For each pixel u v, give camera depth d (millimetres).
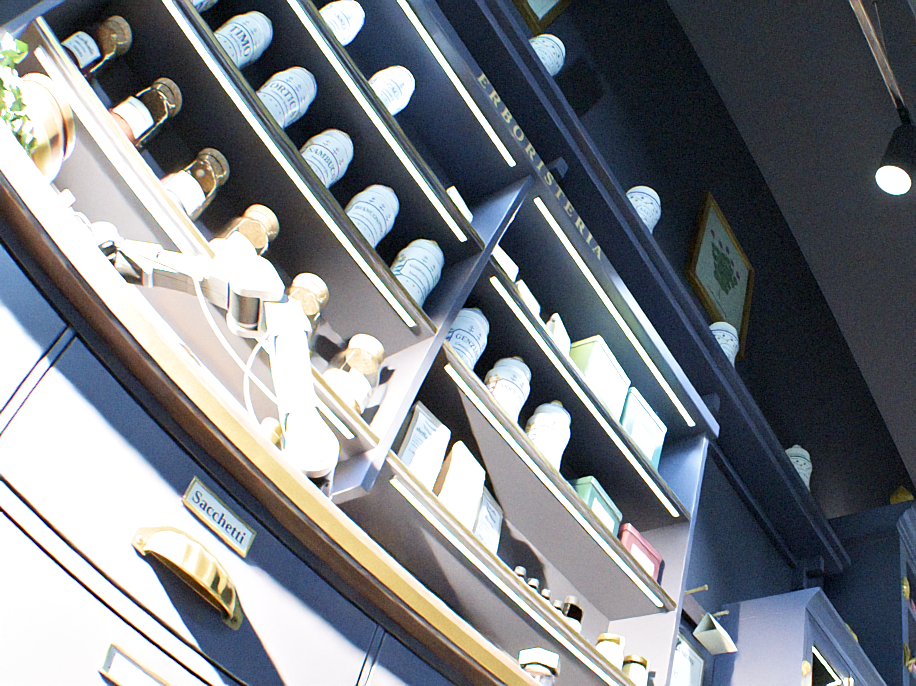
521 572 1570
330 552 641
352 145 1363
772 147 4354
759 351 3680
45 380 425
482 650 771
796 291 4501
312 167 1248
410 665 715
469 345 1585
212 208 1179
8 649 357
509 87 2012
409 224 1569
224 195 1205
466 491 1443
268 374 1125
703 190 3534
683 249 3156
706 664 2513
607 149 2740
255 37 1128
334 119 1388
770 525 3207
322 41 1254
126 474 483
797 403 4006
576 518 1750
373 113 1371
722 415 2843
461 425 1583
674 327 2582
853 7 2558
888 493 5362
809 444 4024
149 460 505
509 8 2304
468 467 1476
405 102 1524
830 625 2674
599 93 2783
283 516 611
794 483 3123
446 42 1586
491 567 1431
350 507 1352
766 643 2522
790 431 3804
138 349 485
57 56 713
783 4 3730
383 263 1321
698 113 3745
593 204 2274
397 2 1510
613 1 3112
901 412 5711
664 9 3690
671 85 3500
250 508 591
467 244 1599
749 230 3998
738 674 2488
